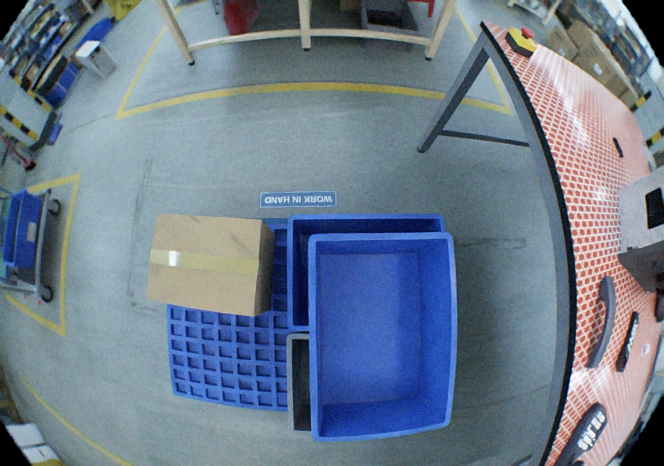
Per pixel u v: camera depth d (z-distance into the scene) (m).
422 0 1.393
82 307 1.053
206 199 1.192
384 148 1.251
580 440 0.205
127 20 1.722
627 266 0.313
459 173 1.227
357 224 0.884
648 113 0.502
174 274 0.740
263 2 1.587
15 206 0.850
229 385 0.899
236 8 1.218
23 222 0.819
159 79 1.396
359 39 1.446
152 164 1.240
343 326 0.746
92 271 1.103
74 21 1.924
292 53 1.408
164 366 1.010
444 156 1.247
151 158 1.249
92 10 2.185
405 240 0.612
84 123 1.349
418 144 1.225
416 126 1.284
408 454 0.918
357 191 1.200
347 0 1.421
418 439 0.938
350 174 1.218
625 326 0.294
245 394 0.892
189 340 0.917
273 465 0.906
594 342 0.297
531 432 0.886
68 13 1.477
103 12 1.983
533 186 1.222
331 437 0.497
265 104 1.311
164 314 1.069
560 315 0.370
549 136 0.395
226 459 0.903
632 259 0.281
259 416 0.972
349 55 1.404
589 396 0.265
